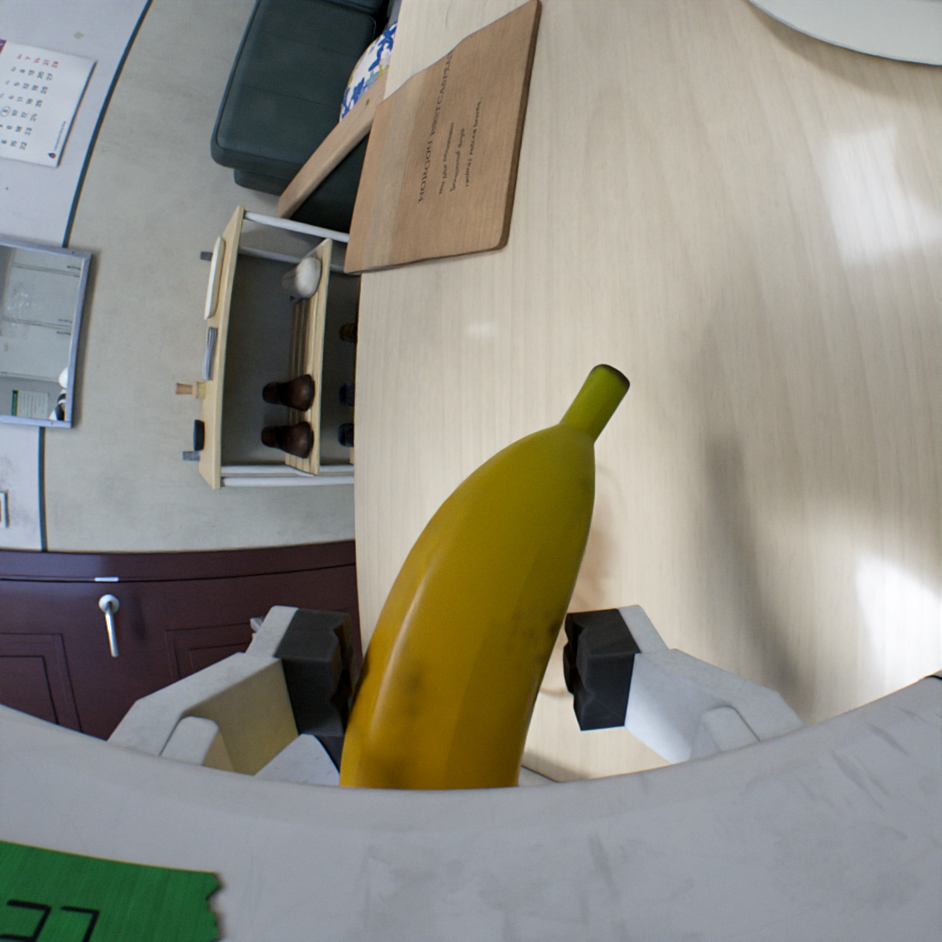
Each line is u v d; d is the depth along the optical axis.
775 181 0.147
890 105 0.122
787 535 0.130
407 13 0.397
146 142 1.058
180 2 1.116
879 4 0.113
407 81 0.345
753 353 0.146
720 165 0.162
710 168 0.164
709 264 0.161
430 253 0.277
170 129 1.110
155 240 1.071
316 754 0.264
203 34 1.179
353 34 1.298
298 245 1.380
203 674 0.052
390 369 0.308
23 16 0.754
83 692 0.703
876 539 0.112
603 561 0.174
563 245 0.210
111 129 0.982
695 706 0.063
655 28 0.189
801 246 0.139
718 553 0.144
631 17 0.199
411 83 0.338
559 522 0.086
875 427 0.118
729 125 0.160
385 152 0.354
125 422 0.962
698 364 0.159
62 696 0.659
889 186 0.121
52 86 0.843
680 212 0.171
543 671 0.073
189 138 1.152
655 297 0.174
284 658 0.062
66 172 0.890
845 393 0.125
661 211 0.177
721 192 0.160
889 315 0.119
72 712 0.661
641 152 0.187
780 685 0.121
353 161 1.025
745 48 0.158
